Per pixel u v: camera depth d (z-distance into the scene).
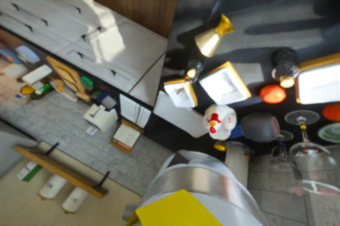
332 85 0.245
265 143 0.511
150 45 1.086
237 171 0.528
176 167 0.076
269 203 0.463
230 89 0.352
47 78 1.174
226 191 0.056
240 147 0.590
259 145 0.539
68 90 1.086
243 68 0.316
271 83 0.314
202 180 0.060
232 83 0.337
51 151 1.028
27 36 0.816
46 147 1.038
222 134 0.452
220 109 0.424
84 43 0.904
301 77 0.236
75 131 1.142
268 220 0.439
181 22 0.295
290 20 0.217
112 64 0.868
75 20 1.017
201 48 0.265
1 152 0.811
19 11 0.910
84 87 0.898
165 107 0.625
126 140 1.126
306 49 0.237
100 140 1.154
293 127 0.389
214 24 0.270
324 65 0.217
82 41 0.909
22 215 0.824
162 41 1.157
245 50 0.283
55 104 1.220
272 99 0.309
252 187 0.561
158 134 1.028
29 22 0.880
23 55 0.853
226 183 0.062
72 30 0.951
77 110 1.241
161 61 1.007
